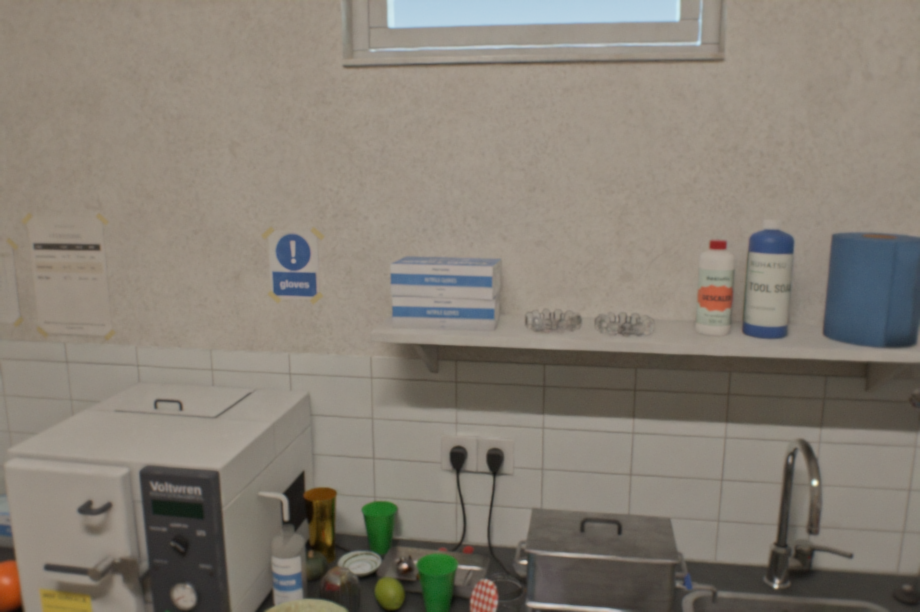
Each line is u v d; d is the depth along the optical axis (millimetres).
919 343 1435
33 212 1852
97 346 1885
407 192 1689
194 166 1759
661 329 1557
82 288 1866
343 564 1701
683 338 1480
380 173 1691
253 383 1834
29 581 1418
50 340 1915
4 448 1995
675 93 1557
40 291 1888
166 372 1867
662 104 1565
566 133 1609
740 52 1521
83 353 1896
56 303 1887
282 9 1654
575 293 1672
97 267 1848
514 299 1697
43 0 1740
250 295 1799
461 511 1810
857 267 1397
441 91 1634
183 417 1599
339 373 1791
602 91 1580
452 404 1761
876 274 1379
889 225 1538
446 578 1500
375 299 1750
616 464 1725
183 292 1827
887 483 1633
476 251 1690
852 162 1527
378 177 1693
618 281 1652
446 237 1695
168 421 1574
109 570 1351
